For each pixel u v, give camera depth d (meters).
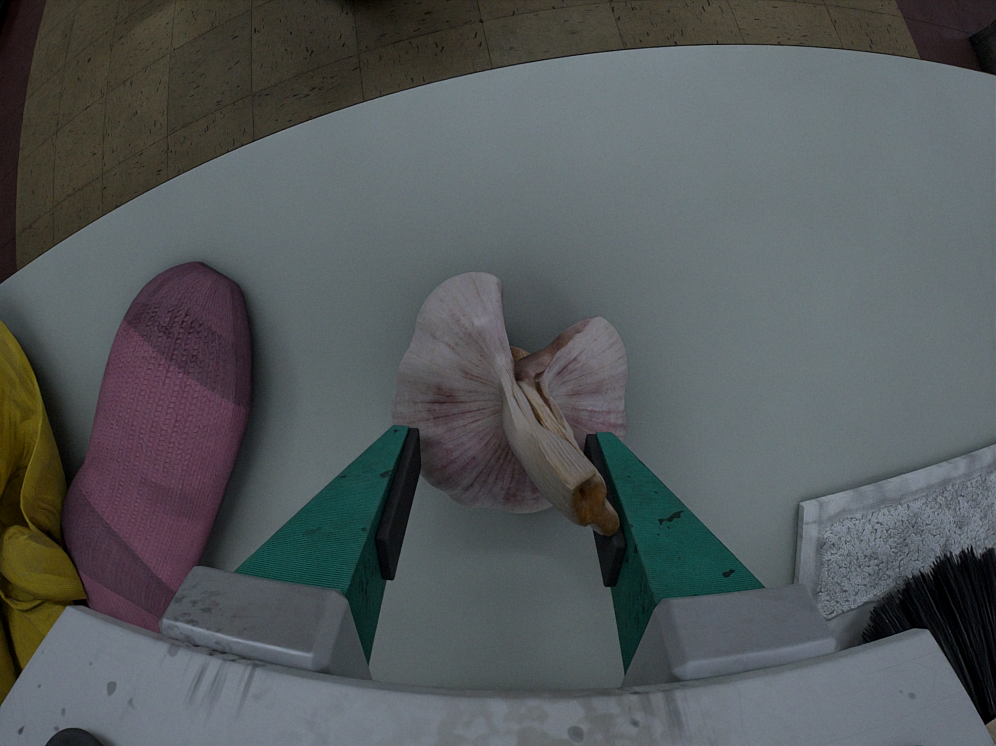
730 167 0.119
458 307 0.096
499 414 0.095
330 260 0.135
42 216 1.113
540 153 0.125
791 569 0.130
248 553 0.151
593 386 0.097
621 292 0.127
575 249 0.127
